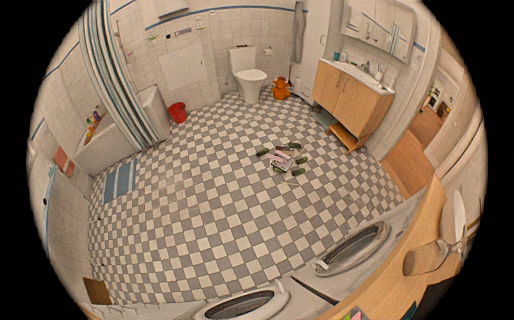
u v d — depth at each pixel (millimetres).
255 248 960
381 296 115
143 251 857
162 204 1149
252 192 1237
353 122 1178
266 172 1353
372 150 1451
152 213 1087
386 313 76
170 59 1280
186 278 783
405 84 711
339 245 707
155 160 1459
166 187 1256
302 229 1035
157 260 835
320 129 1710
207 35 1248
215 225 1064
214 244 972
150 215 1073
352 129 1222
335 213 1092
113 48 457
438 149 1116
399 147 1559
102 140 1076
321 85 1370
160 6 644
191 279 783
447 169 879
